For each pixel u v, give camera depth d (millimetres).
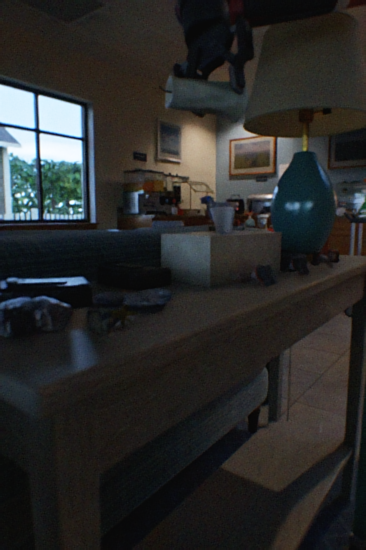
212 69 585
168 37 3927
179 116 5757
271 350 618
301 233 982
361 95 881
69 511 303
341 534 1073
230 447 1491
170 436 1065
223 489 993
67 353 325
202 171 6342
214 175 6630
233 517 898
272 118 1146
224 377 505
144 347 343
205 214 5917
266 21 755
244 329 538
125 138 4944
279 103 887
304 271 751
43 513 310
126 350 334
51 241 688
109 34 3844
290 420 1690
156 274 623
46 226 4139
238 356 531
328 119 1123
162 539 835
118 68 4746
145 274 605
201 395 465
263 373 1535
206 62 573
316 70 859
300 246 1002
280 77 893
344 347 2641
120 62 4559
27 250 633
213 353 478
